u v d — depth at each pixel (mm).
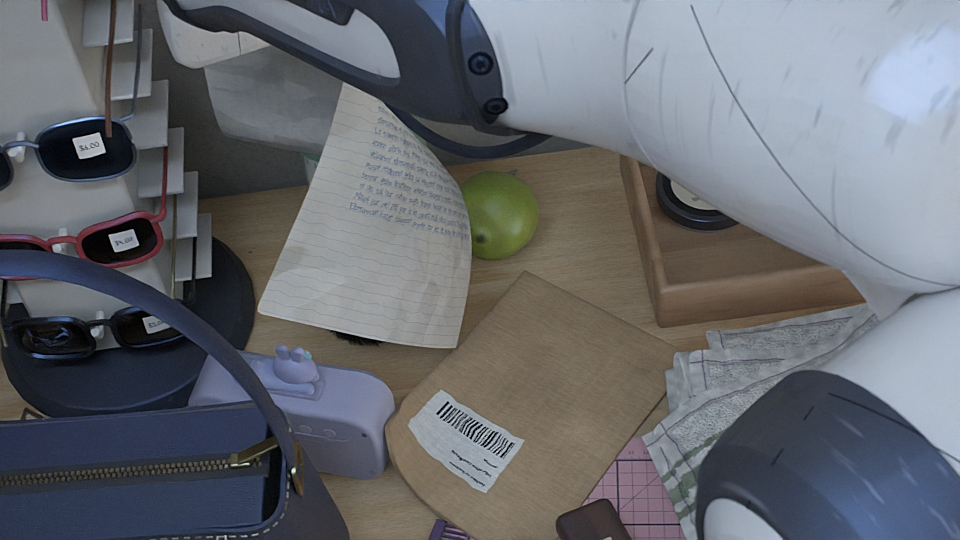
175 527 825
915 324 390
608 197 1189
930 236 376
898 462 353
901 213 373
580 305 1119
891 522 347
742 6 396
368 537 1016
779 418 377
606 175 1204
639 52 428
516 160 1222
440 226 991
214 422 867
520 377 1082
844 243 390
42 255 705
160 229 985
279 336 1128
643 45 425
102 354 1101
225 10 591
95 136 907
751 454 374
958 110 361
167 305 733
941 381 368
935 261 383
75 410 1080
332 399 993
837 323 1067
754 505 368
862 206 376
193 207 1046
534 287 1133
